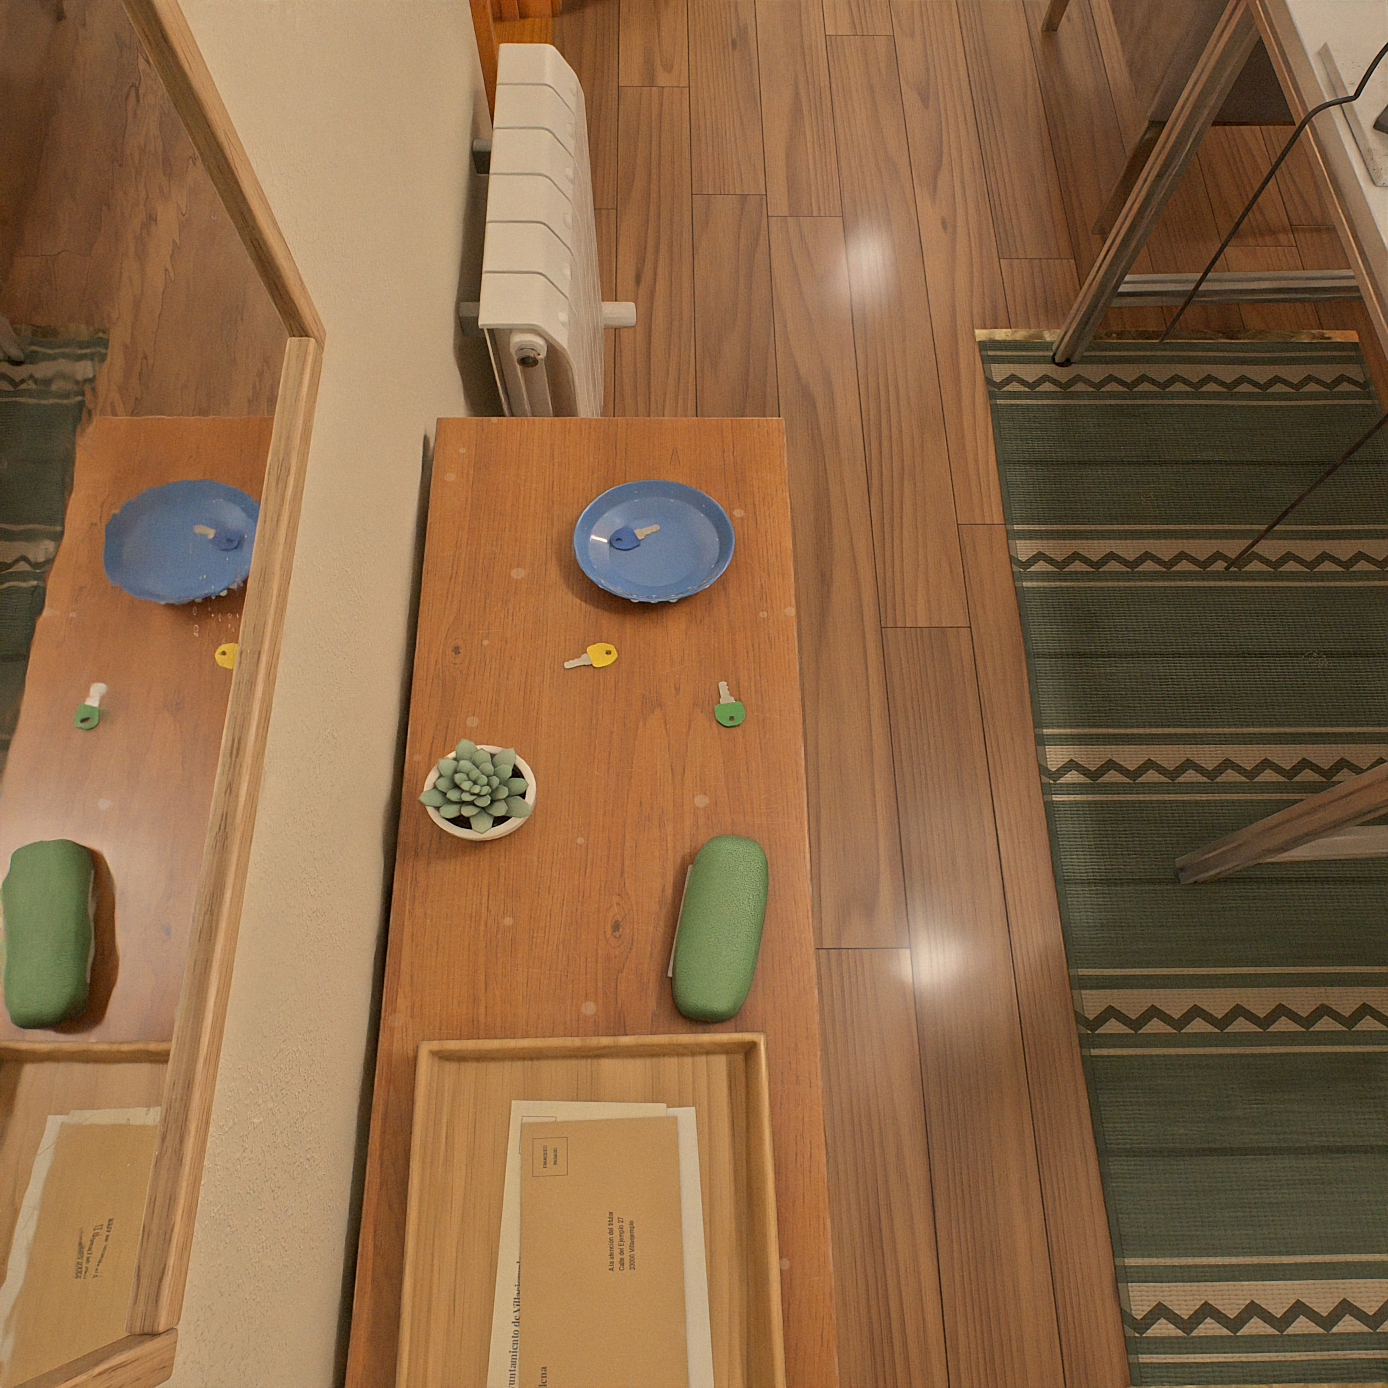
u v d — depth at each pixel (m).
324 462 0.791
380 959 0.939
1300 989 1.666
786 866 0.930
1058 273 2.228
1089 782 1.794
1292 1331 1.487
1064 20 2.529
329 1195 0.795
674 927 0.909
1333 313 2.197
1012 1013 1.652
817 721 1.834
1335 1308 1.498
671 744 0.972
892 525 1.987
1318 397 2.108
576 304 1.308
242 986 0.633
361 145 0.895
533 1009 0.881
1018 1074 1.617
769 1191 0.791
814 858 1.742
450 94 1.276
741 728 0.979
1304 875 1.736
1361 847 1.535
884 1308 1.496
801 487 2.017
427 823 0.941
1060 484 2.021
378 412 0.942
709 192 2.302
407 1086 0.857
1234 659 1.885
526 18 2.505
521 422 1.106
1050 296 2.204
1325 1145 1.580
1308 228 2.286
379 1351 0.787
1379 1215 1.544
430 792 0.878
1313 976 1.674
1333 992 1.665
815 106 2.407
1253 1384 1.461
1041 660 1.879
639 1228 0.810
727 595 1.032
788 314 2.176
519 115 1.332
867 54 2.474
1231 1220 1.540
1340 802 1.319
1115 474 2.032
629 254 2.232
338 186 0.830
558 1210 0.814
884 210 2.289
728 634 1.016
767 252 2.239
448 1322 0.788
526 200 1.278
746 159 2.341
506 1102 0.846
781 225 2.269
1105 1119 1.590
